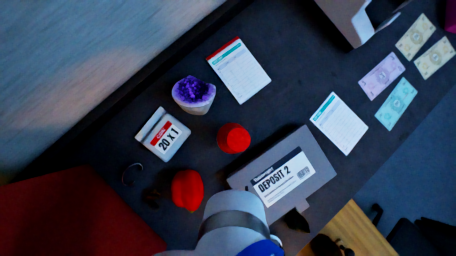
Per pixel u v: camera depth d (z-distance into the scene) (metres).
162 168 0.501
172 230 0.498
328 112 0.545
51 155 0.422
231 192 0.248
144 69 0.447
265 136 0.528
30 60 0.230
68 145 0.432
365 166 0.551
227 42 0.528
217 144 0.516
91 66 0.321
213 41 0.525
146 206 0.494
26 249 0.235
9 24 0.183
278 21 0.543
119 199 0.477
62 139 0.425
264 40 0.537
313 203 0.533
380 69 0.566
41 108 0.311
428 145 1.571
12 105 0.263
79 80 0.326
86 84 0.349
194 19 0.441
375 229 0.728
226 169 0.516
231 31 0.530
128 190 0.492
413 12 0.586
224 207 0.224
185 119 0.511
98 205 0.402
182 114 0.511
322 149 0.541
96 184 0.448
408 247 1.021
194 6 0.398
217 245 0.166
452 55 0.592
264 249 0.161
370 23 0.480
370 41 0.567
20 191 0.285
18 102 0.266
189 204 0.433
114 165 0.491
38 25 0.205
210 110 0.517
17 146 0.340
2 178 0.383
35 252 0.241
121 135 0.495
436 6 0.595
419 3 0.589
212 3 0.439
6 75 0.222
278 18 0.544
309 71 0.546
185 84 0.476
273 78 0.536
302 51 0.546
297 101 0.540
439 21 0.594
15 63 0.219
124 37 0.323
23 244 0.237
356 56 0.561
